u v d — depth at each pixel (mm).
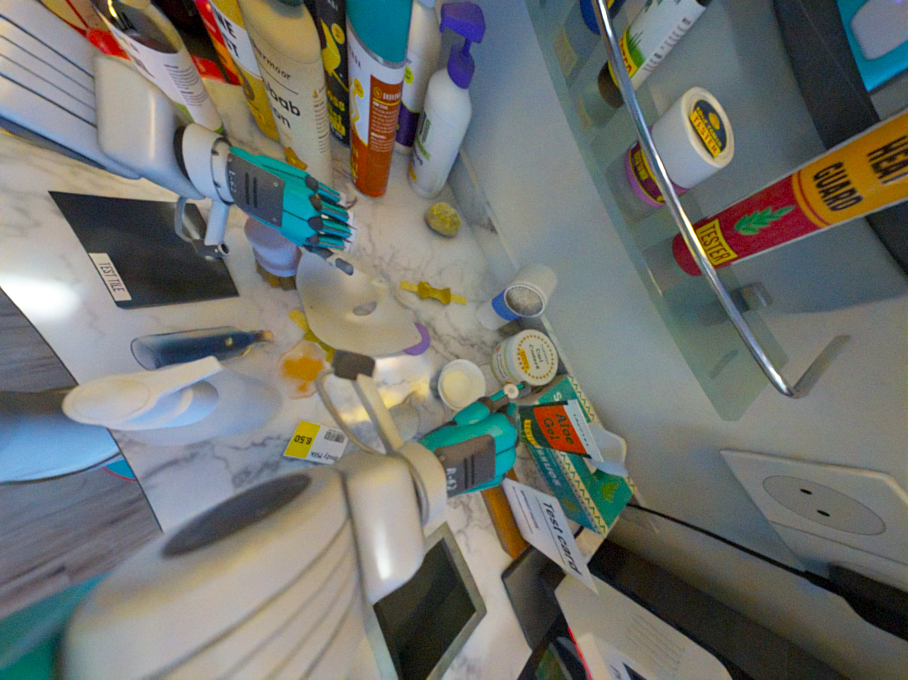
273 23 242
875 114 200
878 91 197
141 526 891
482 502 405
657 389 365
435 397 410
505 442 161
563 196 362
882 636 328
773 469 306
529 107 358
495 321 447
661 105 268
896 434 253
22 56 167
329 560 88
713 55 242
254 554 73
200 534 82
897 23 191
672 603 400
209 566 71
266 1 238
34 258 286
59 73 172
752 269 261
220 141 199
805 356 262
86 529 861
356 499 105
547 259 419
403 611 494
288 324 349
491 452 154
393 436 137
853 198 172
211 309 321
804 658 337
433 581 517
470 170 464
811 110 211
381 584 107
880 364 241
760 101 233
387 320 392
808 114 222
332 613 87
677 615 388
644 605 421
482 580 381
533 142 369
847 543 298
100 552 861
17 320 903
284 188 200
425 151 408
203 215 341
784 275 251
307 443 327
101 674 67
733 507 362
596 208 336
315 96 283
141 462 277
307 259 336
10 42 165
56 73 172
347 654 90
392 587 108
